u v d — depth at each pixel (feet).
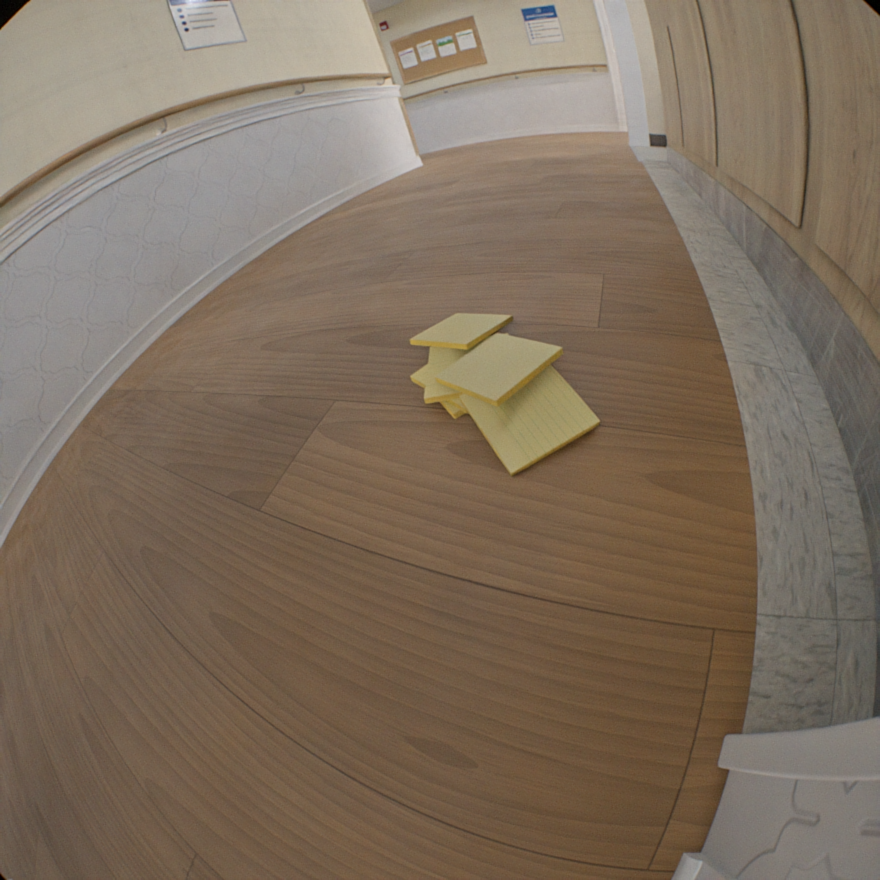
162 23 1.625
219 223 4.327
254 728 0.747
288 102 4.444
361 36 5.120
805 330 1.062
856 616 0.492
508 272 2.039
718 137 1.688
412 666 0.808
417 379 1.452
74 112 1.509
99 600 1.171
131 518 1.487
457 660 0.795
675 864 0.325
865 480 0.639
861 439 0.677
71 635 1.060
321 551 1.094
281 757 0.686
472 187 4.268
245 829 0.535
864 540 0.591
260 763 0.675
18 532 1.999
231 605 1.030
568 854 0.426
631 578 0.811
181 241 3.862
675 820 0.405
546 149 6.607
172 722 0.767
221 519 1.300
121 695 0.838
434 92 11.143
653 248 1.929
